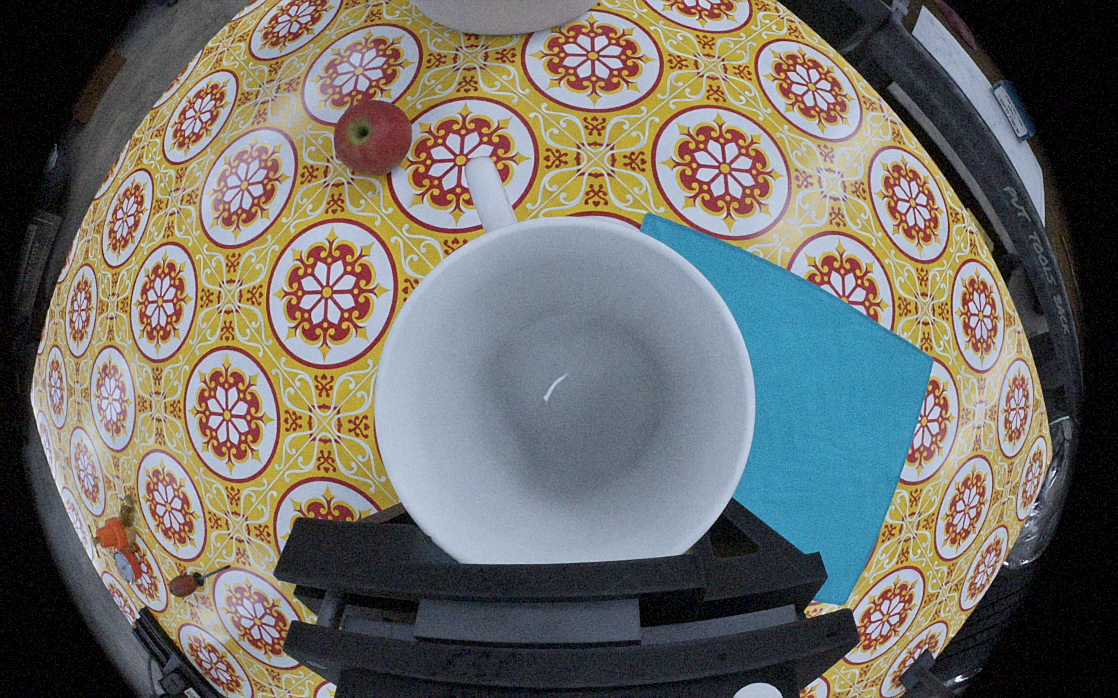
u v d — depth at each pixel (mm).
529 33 391
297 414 387
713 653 59
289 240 391
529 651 64
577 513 137
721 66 387
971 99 412
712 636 68
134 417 391
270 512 385
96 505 391
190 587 365
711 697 55
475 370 157
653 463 147
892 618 370
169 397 390
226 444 388
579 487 170
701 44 388
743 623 69
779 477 376
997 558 365
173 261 394
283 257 390
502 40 392
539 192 387
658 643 69
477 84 391
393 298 387
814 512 375
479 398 167
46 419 397
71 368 396
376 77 393
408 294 387
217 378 389
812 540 374
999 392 373
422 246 388
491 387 181
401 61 393
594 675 59
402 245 388
